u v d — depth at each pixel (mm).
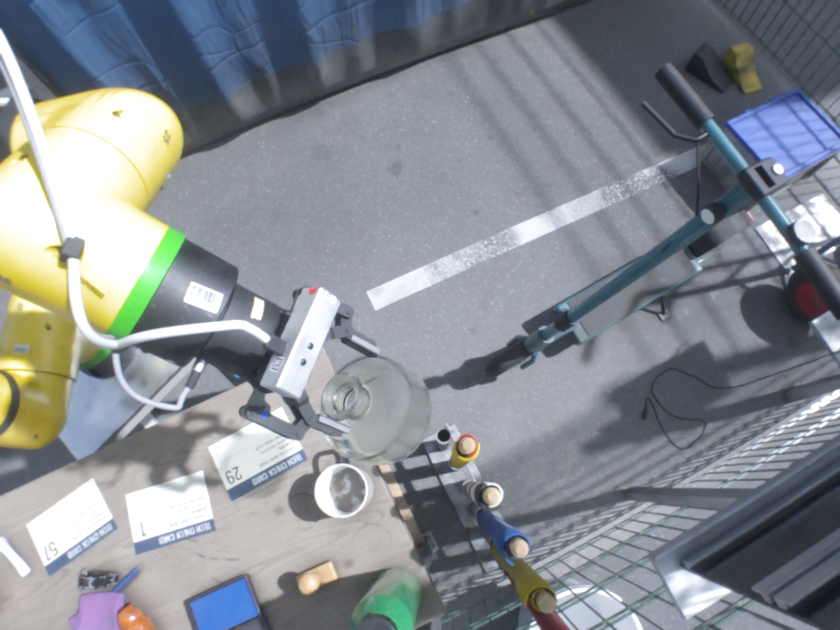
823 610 399
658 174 1896
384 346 1698
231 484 816
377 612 546
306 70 1832
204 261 384
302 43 1704
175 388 1666
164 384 1027
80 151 346
